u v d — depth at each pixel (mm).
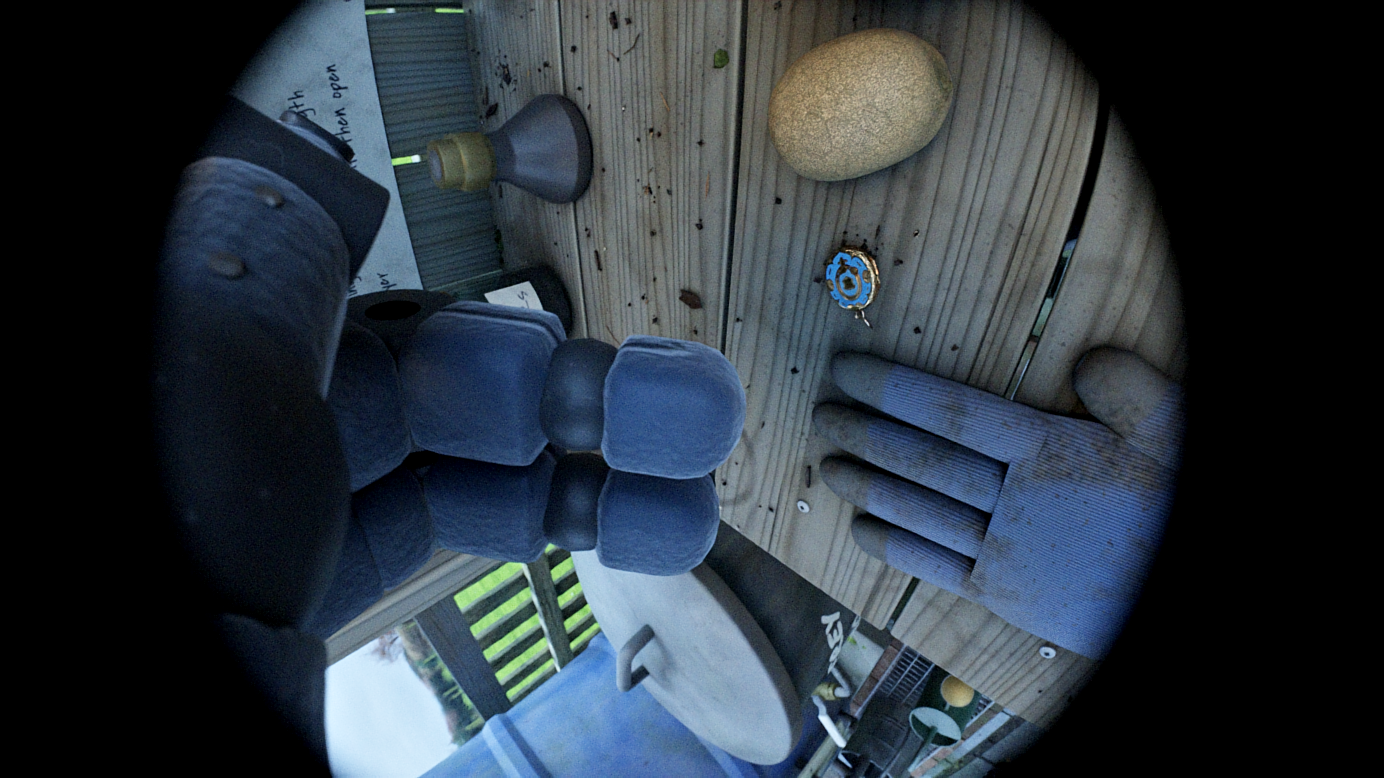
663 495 61
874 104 103
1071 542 128
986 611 178
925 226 145
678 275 239
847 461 198
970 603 183
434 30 284
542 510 61
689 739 757
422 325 52
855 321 177
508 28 260
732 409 52
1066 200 113
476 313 56
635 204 242
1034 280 127
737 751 500
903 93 100
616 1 196
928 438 164
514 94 282
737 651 415
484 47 286
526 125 233
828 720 782
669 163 214
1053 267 123
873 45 100
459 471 59
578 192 262
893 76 99
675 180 215
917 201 144
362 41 255
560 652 1560
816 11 140
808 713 851
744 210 194
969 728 1216
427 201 330
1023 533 140
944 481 159
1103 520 119
